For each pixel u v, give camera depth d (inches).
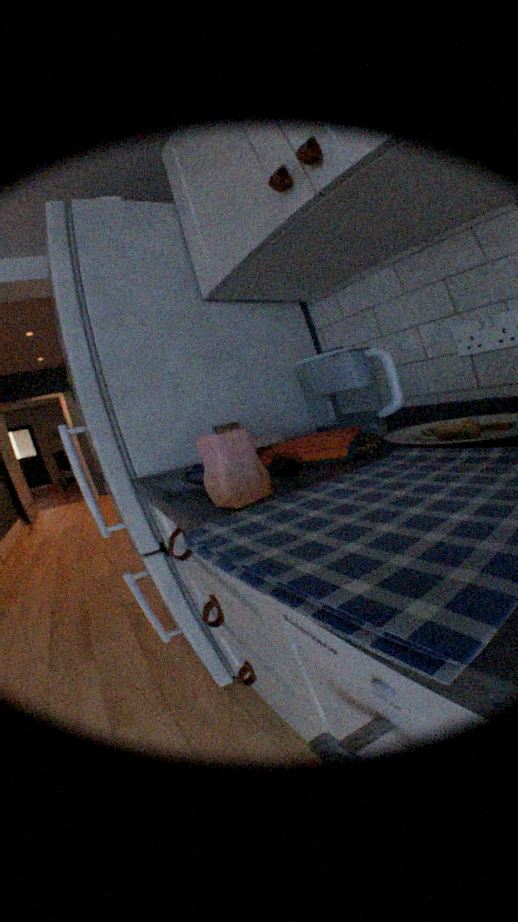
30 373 164.58
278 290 30.63
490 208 15.97
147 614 28.42
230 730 24.21
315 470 17.82
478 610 4.00
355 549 7.14
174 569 29.09
